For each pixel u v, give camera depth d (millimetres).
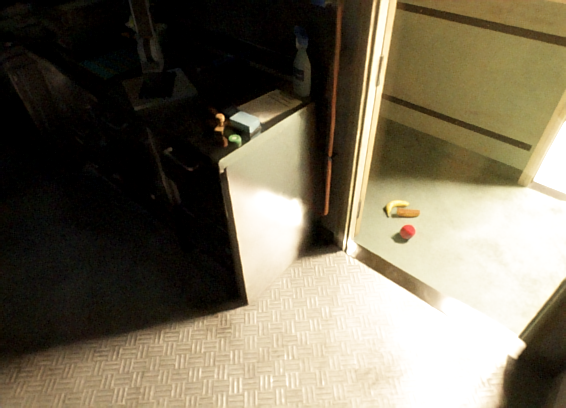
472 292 1905
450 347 1704
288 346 1719
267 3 1535
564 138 2840
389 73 2683
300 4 1433
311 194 1863
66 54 1884
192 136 1349
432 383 1594
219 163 1252
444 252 2089
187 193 1705
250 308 1861
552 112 2142
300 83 1495
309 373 1631
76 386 1608
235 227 1490
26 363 1683
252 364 1663
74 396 1579
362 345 1717
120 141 1835
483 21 2123
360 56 1375
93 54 1879
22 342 1753
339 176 1805
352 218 1950
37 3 1835
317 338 1744
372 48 1356
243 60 1780
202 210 1695
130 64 1786
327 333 1761
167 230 2239
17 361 1690
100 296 1923
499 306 1846
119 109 1564
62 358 1696
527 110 2222
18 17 2219
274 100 1514
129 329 1791
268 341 1738
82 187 2529
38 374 1647
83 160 2509
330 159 1709
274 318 1820
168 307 1872
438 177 2543
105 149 2059
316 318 1816
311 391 1579
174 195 1834
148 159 1718
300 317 1821
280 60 1632
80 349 1725
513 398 1546
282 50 1616
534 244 2119
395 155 2724
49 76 2028
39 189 2521
